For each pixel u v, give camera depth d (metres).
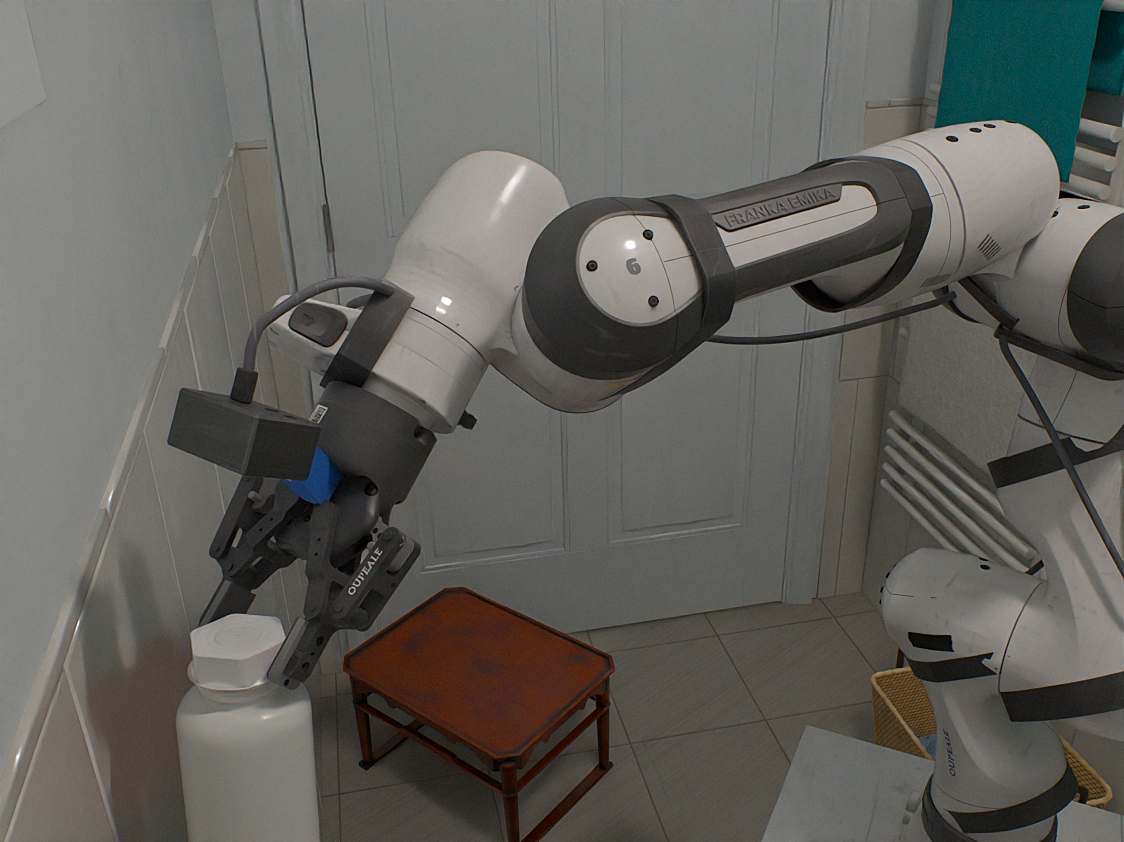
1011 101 1.686
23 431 0.564
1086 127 1.546
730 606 2.592
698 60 2.001
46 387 0.614
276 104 1.857
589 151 2.030
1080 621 0.830
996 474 0.882
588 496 2.367
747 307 2.255
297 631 0.578
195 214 1.303
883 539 2.506
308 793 0.612
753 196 0.599
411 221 0.654
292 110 1.871
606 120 2.012
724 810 2.020
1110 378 0.794
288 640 0.578
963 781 0.943
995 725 0.931
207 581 1.052
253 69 1.841
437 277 0.625
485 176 0.644
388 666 2.026
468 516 2.327
